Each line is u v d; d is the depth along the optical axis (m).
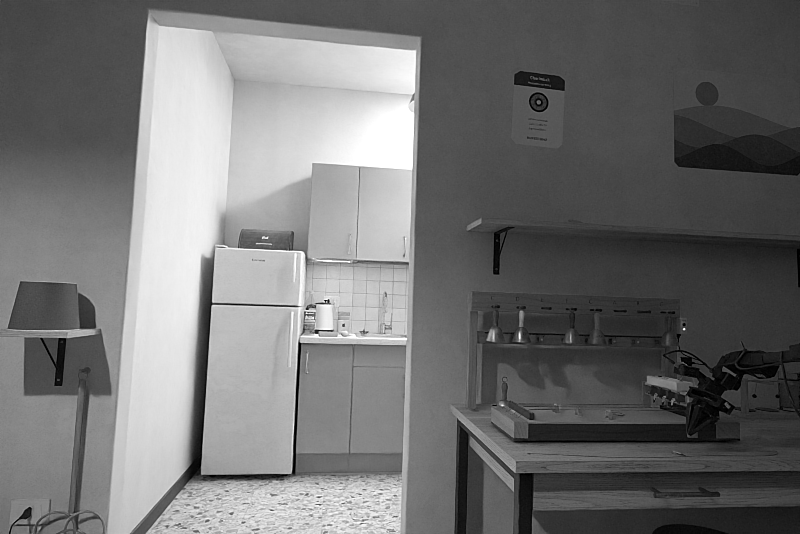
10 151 1.736
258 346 3.179
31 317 1.519
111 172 1.773
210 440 3.099
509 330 1.915
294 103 3.944
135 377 2.204
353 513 2.690
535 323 1.930
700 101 2.096
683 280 2.024
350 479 3.207
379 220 3.623
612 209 2.008
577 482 1.225
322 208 3.576
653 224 2.026
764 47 2.157
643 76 2.072
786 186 2.118
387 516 2.666
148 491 2.428
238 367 3.153
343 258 3.568
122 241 1.760
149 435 2.408
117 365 1.727
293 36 1.990
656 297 2.003
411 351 1.862
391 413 3.300
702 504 1.262
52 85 1.770
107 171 1.772
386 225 3.626
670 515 1.940
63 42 1.786
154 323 2.408
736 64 2.133
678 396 1.439
